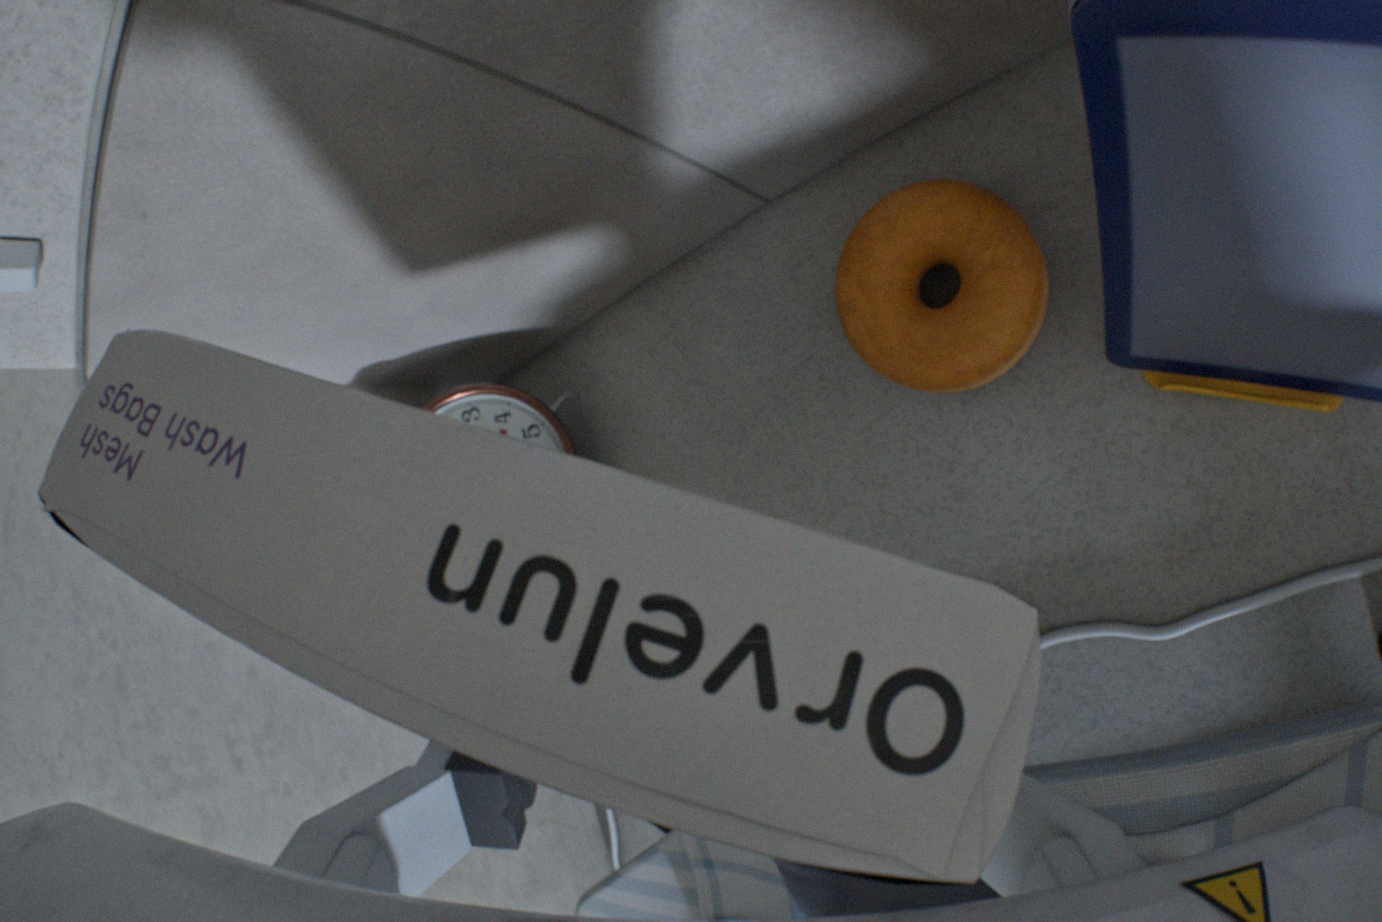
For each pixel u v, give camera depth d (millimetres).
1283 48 86
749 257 342
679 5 181
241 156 177
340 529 64
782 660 61
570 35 182
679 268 372
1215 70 101
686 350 372
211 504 64
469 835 92
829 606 63
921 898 189
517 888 380
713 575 63
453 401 377
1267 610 201
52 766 198
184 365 70
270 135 174
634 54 199
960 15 207
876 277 259
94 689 228
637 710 59
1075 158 236
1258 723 201
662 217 317
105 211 165
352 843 69
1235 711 208
